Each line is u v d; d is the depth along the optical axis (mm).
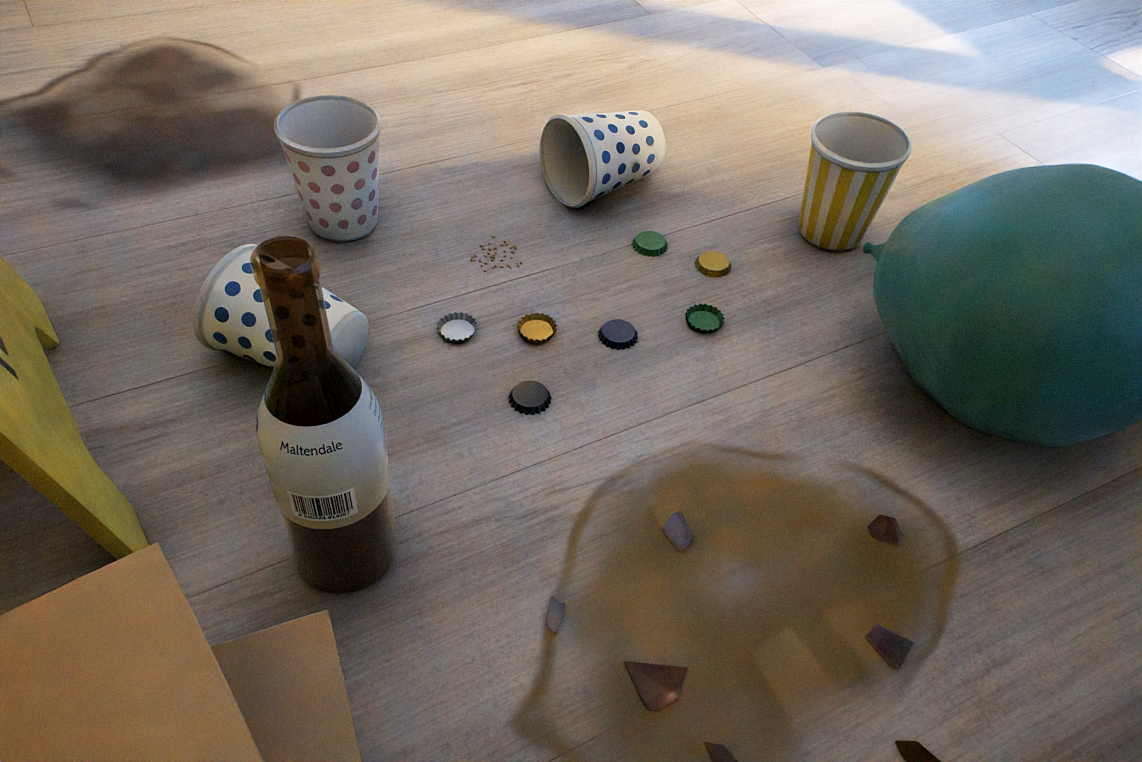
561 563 570
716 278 766
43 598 385
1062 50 1071
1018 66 1041
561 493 606
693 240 799
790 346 716
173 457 607
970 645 552
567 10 1075
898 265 633
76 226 757
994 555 596
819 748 503
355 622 535
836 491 622
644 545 582
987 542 602
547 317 715
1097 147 935
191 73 924
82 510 486
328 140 763
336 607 541
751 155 895
